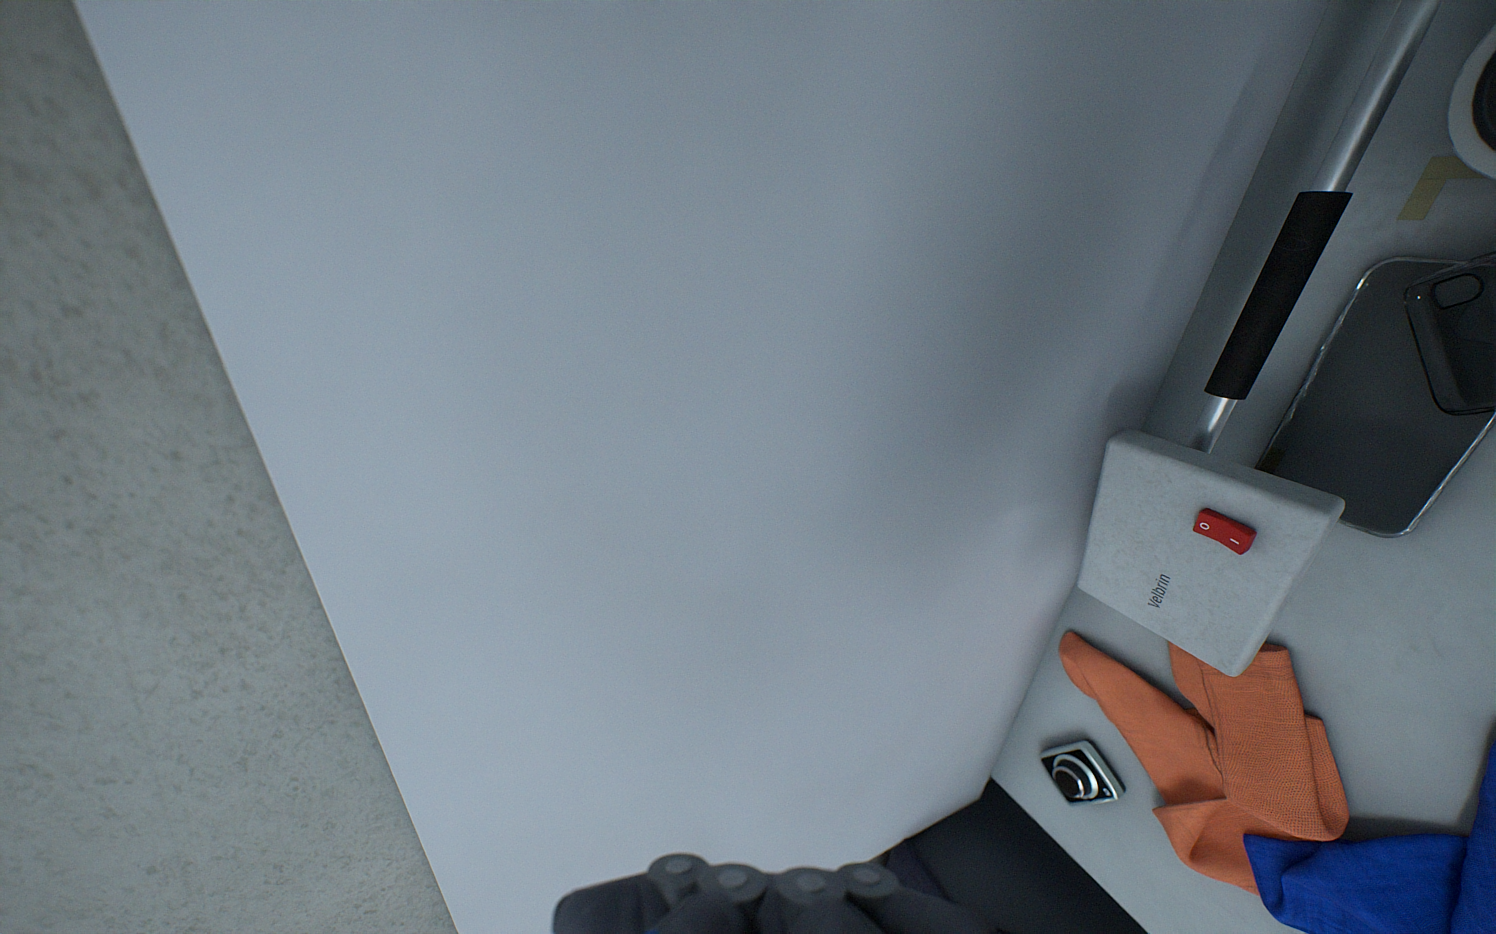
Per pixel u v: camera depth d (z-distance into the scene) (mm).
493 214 174
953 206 251
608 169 183
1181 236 337
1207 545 315
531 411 208
